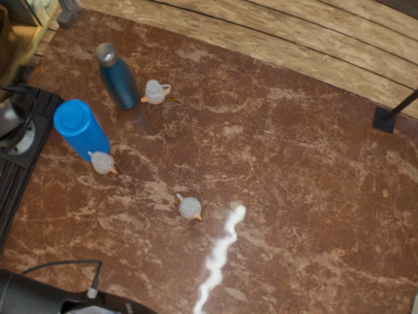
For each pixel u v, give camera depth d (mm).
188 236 890
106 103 971
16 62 1749
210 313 846
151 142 945
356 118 958
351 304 845
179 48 1007
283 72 989
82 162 934
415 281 853
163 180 922
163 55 1002
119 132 952
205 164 931
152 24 1900
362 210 900
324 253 877
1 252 879
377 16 1920
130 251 882
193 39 1014
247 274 868
